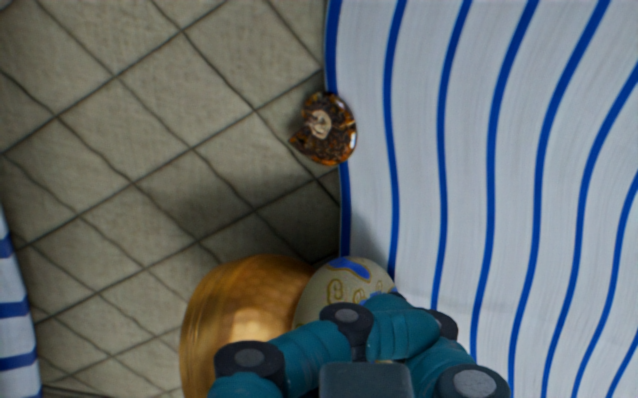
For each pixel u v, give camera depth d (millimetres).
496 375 210
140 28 342
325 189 413
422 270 450
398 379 109
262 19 340
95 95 369
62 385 555
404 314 212
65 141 389
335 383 105
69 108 375
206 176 406
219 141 390
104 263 453
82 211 425
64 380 545
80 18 339
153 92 367
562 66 351
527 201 411
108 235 437
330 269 379
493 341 499
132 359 523
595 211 416
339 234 436
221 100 370
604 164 392
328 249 445
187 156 398
